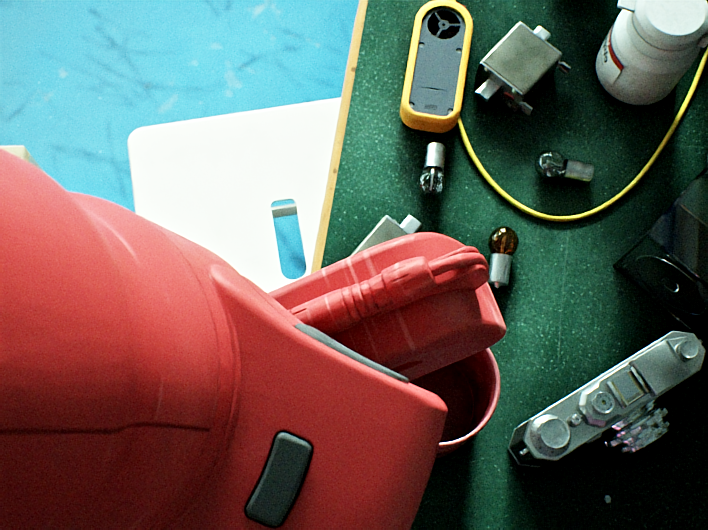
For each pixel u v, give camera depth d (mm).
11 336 128
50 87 1500
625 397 588
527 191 707
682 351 595
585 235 697
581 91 734
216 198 972
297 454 208
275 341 212
